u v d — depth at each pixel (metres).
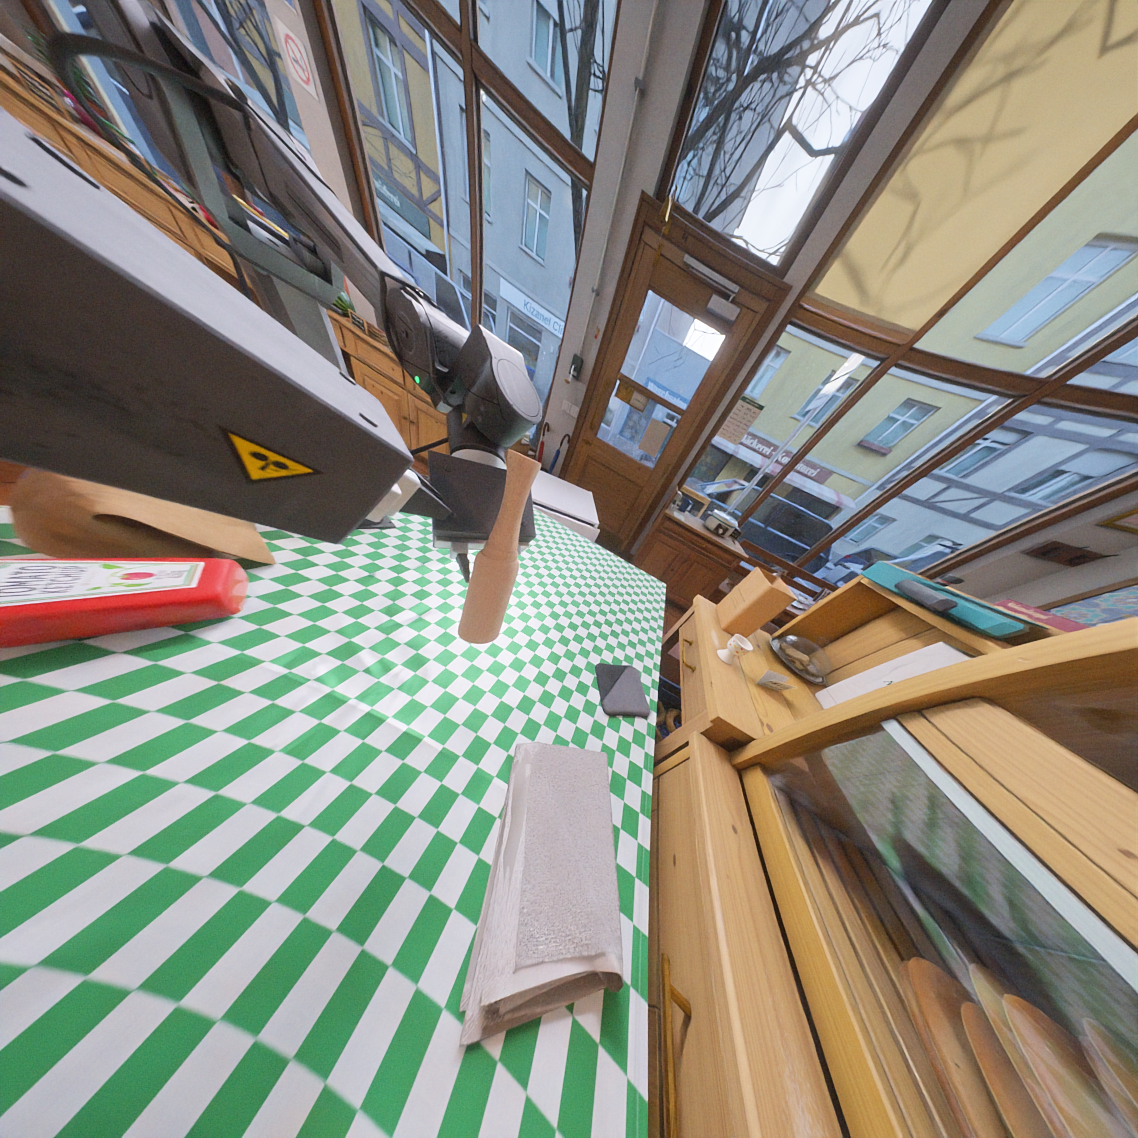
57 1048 0.200
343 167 2.250
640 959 0.276
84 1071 0.198
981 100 1.550
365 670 0.343
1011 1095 0.324
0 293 0.083
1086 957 0.448
